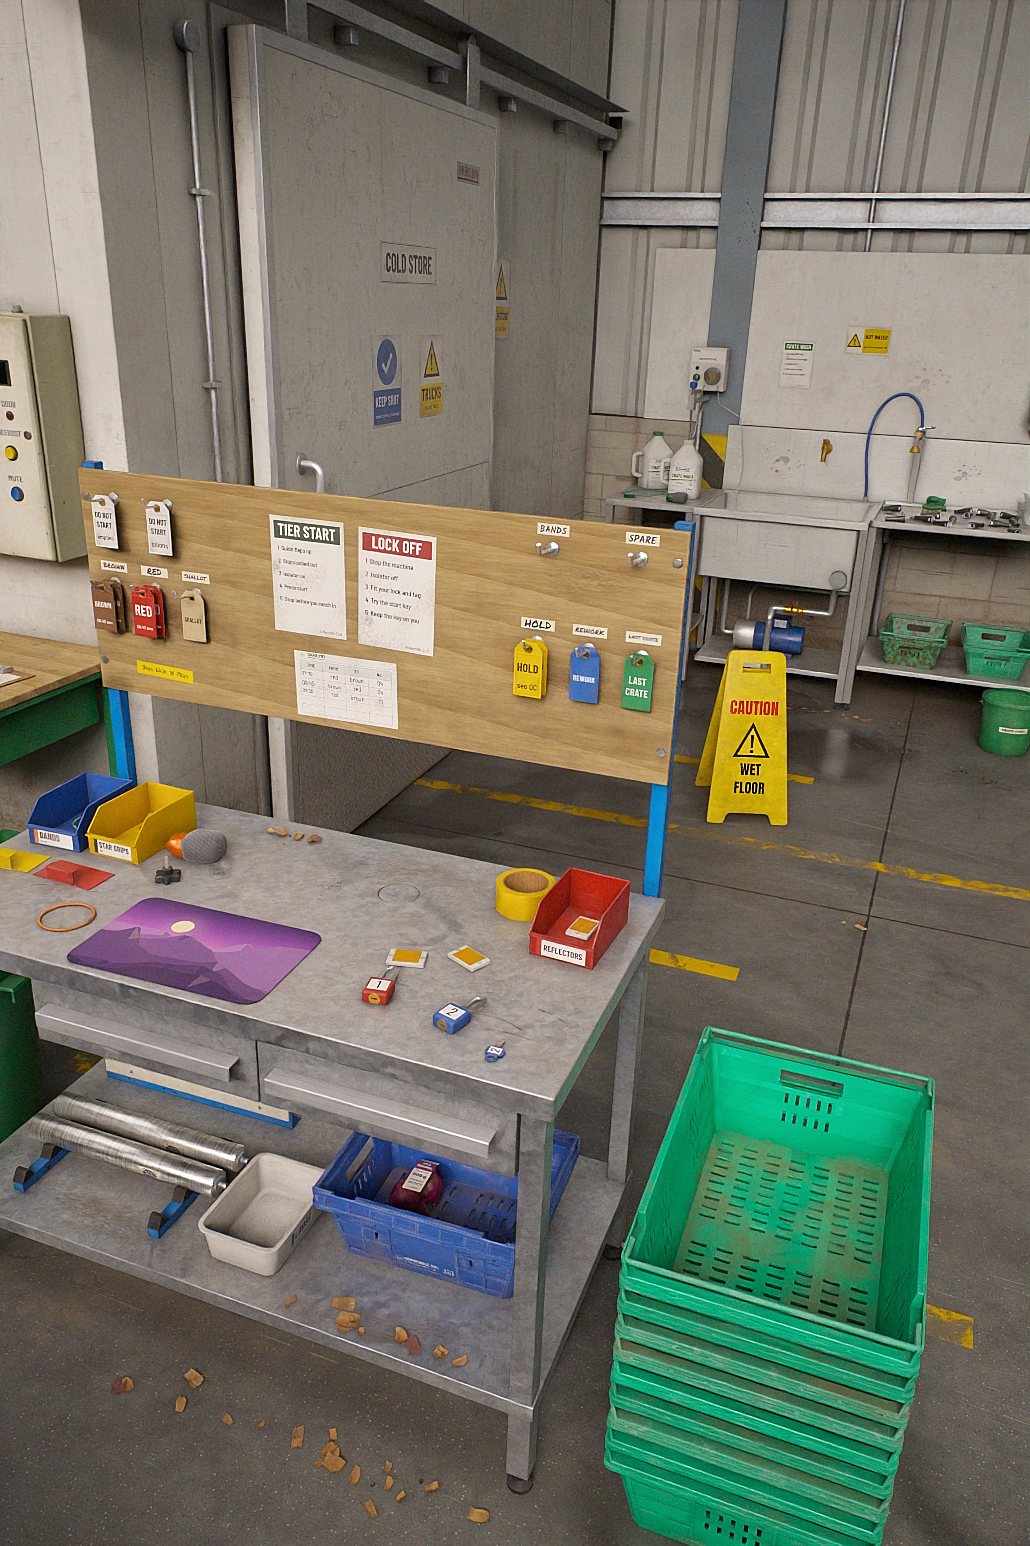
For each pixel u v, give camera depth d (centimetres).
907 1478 191.4
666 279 570.6
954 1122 274.2
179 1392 201.0
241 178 297.7
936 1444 197.2
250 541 207.5
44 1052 286.6
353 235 340.9
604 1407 201.0
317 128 314.9
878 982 329.4
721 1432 163.4
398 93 351.6
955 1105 280.1
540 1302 171.9
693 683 579.3
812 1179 201.6
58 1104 229.7
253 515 205.4
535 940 184.3
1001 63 499.2
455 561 194.5
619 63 550.3
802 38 520.7
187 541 212.4
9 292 276.1
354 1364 207.1
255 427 321.6
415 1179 211.9
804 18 517.9
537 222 498.2
